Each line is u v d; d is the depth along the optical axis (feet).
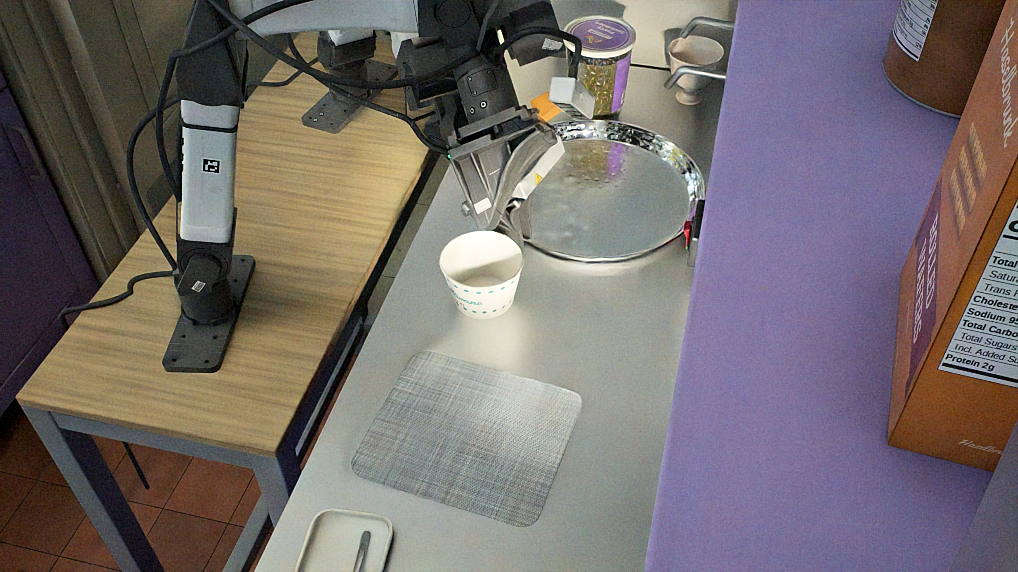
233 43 3.008
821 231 1.624
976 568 0.756
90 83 6.927
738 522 1.228
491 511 3.210
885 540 1.207
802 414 1.350
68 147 6.944
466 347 3.741
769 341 1.448
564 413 3.499
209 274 3.692
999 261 1.050
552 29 3.084
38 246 6.965
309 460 3.373
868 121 1.848
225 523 6.558
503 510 3.213
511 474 3.314
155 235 3.817
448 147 3.766
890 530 1.217
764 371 1.406
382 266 4.415
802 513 1.236
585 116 3.277
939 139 1.804
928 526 1.221
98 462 4.129
